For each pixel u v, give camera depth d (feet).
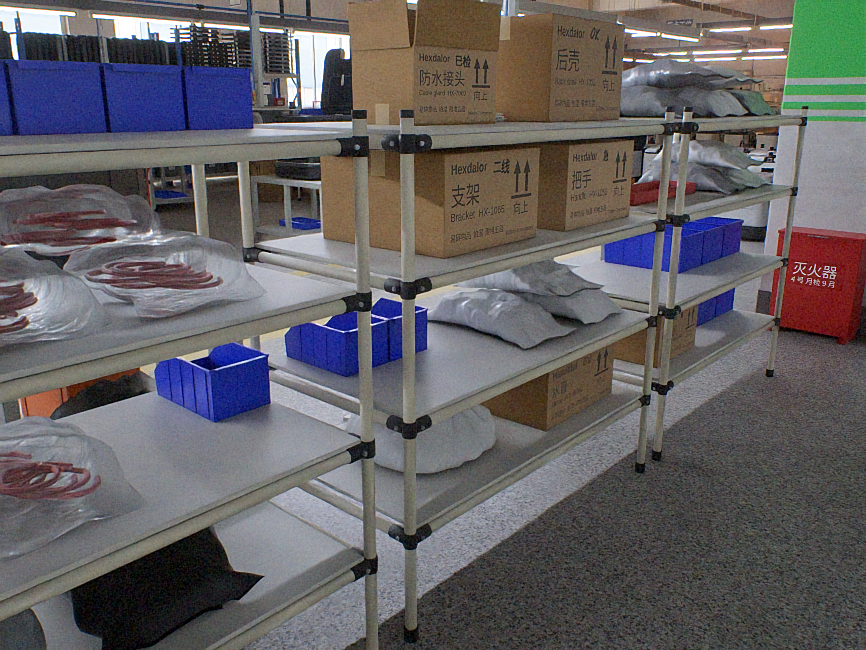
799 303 13.709
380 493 6.312
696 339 10.411
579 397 7.908
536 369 6.667
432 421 5.667
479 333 7.540
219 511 4.369
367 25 5.929
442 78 5.961
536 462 6.964
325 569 5.287
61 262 7.275
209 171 37.316
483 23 6.126
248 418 5.513
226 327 4.215
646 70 9.210
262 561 5.377
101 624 4.454
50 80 4.201
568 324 7.850
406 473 5.610
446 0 5.769
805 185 13.995
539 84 6.789
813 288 13.497
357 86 6.194
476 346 7.140
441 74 5.945
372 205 6.205
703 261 10.711
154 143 3.697
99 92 4.410
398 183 5.971
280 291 4.839
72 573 3.779
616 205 7.759
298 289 4.892
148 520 4.172
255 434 5.249
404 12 5.625
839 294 13.231
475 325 7.437
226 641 4.632
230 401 5.509
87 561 3.847
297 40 39.668
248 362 5.527
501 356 6.862
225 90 5.011
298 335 6.663
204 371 5.366
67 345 3.766
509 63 6.940
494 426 7.260
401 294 5.246
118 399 7.638
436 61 5.879
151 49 34.202
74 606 4.504
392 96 5.939
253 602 4.938
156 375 5.898
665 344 8.671
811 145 13.789
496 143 5.638
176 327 4.068
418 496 6.265
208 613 4.831
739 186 10.305
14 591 3.597
